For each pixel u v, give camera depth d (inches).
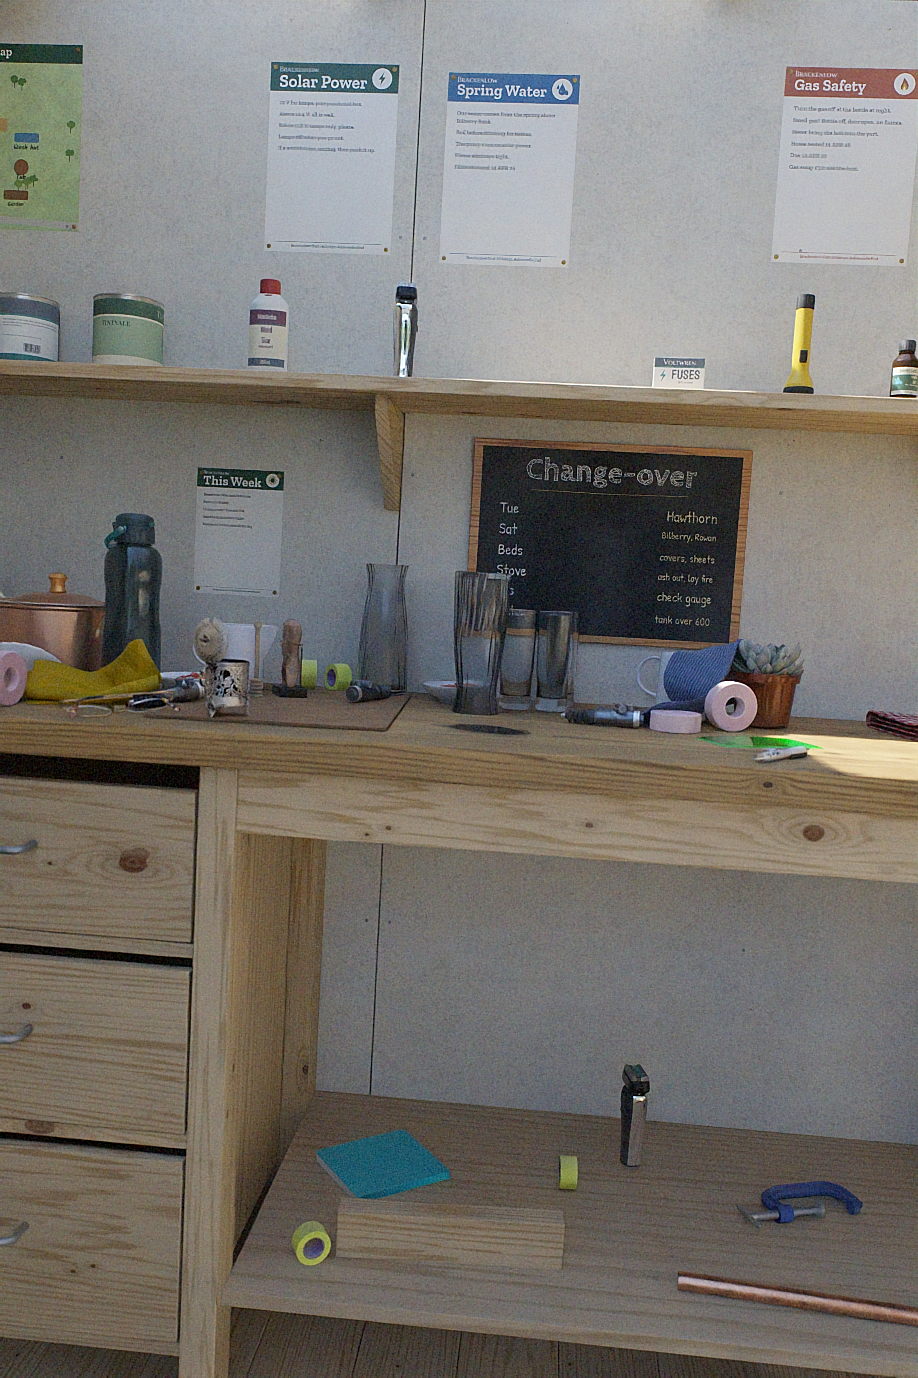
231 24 70.35
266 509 72.84
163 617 74.05
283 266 71.41
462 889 74.05
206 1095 52.53
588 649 72.00
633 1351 62.34
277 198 71.04
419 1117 72.91
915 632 70.28
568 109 69.16
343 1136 69.86
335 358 71.66
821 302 68.99
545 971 74.09
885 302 68.69
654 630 71.21
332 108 70.28
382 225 70.67
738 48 68.08
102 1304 53.94
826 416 63.93
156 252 71.97
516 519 71.29
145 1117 52.92
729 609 70.72
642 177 69.19
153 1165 53.10
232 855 51.42
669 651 71.60
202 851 51.50
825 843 49.40
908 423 64.74
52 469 73.77
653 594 71.02
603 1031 74.14
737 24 67.97
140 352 67.03
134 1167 53.18
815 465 69.87
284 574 73.15
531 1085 74.85
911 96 67.52
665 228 69.34
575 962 73.88
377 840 51.00
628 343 70.13
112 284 72.38
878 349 68.97
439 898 74.23
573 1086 74.63
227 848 51.40
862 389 69.25
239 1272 55.68
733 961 73.03
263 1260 56.76
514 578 71.63
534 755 48.70
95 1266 53.79
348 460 72.16
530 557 71.43
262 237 71.35
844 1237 61.80
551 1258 57.27
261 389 65.64
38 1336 54.53
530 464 70.92
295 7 69.95
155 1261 53.52
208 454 72.85
